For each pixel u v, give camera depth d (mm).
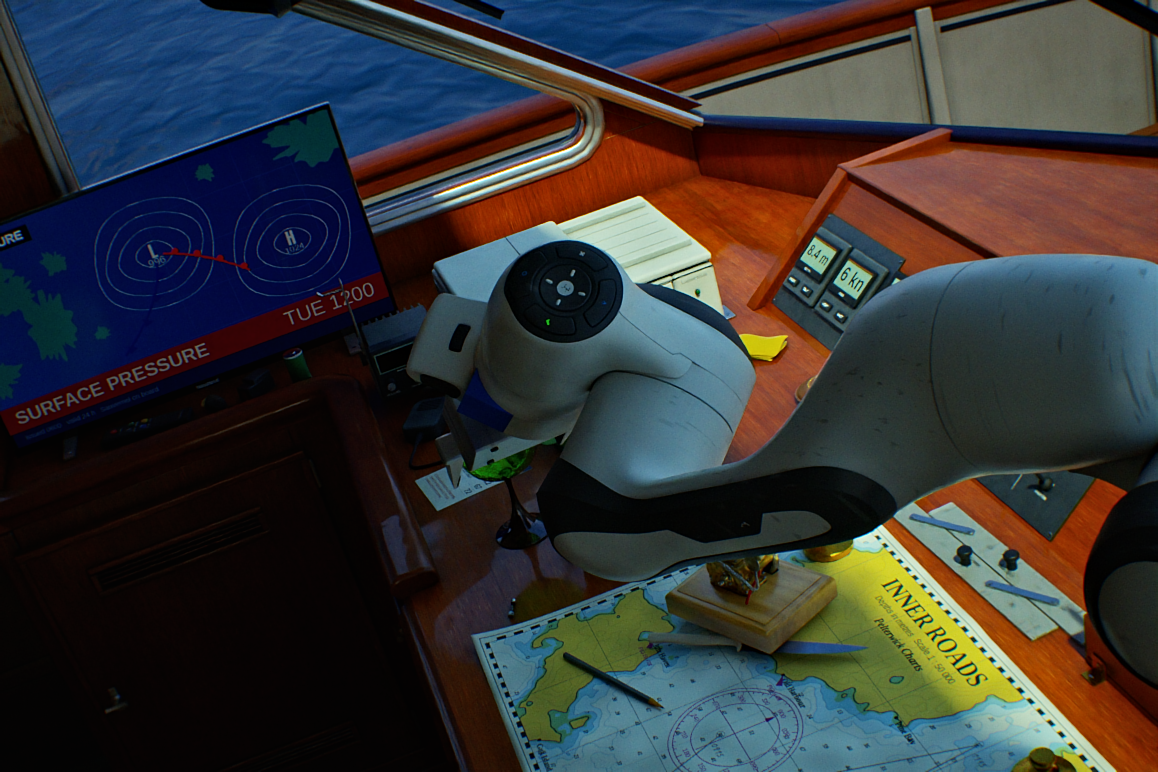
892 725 1365
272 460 2370
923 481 716
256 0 511
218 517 2380
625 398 867
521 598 1720
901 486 719
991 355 645
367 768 2668
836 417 716
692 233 2586
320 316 2518
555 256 853
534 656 1612
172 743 2527
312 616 2506
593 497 837
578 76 2618
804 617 1515
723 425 879
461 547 1855
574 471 854
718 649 1538
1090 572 592
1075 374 615
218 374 2505
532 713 1524
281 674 2535
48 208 2306
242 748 2573
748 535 777
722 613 1522
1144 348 603
